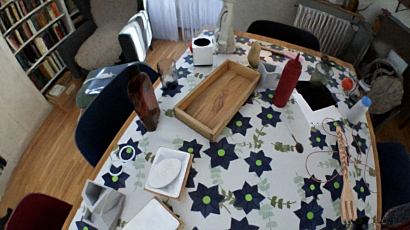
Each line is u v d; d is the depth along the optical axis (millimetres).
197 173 439
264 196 395
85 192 326
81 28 1441
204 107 559
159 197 398
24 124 1193
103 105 604
